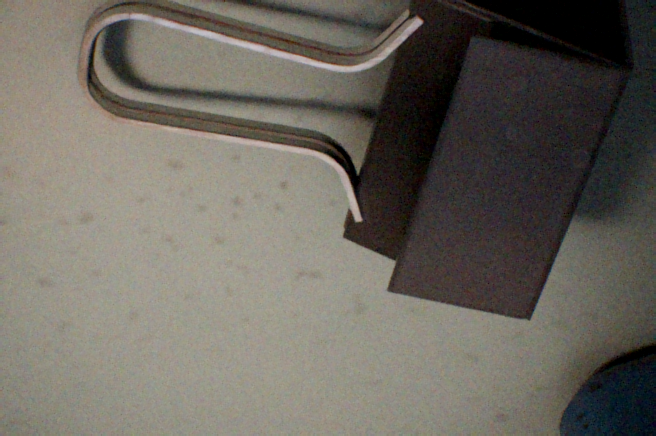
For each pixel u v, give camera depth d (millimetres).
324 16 174
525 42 160
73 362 204
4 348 202
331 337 203
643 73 180
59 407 209
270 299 199
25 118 180
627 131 185
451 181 167
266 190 188
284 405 210
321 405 211
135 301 198
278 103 181
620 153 187
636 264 198
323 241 193
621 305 202
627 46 161
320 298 199
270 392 209
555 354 207
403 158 173
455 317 202
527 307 176
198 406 210
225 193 188
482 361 207
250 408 211
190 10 167
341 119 182
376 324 202
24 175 185
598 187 190
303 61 167
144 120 173
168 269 195
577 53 159
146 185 187
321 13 174
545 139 163
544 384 210
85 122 181
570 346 206
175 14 166
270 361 205
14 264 193
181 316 200
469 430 215
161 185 187
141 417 211
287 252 194
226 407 210
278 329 202
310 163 186
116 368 205
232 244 193
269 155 185
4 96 178
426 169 167
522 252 172
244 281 197
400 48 166
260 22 174
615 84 158
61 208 188
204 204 189
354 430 214
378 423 213
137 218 190
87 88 171
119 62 176
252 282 197
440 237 171
